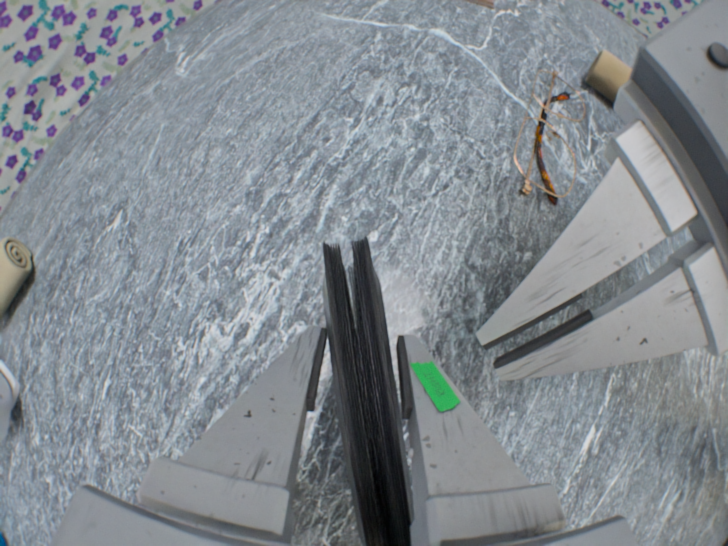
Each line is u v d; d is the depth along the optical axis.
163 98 0.228
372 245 0.191
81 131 0.222
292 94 0.224
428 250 0.191
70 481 0.138
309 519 0.147
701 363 0.170
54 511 0.126
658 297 0.059
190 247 0.189
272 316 0.179
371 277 0.096
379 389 0.088
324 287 0.101
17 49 0.117
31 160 0.203
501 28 0.263
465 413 0.075
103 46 0.202
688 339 0.054
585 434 0.160
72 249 0.187
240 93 0.226
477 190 0.203
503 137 0.217
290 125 0.215
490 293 0.184
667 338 0.058
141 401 0.161
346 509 0.149
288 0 0.271
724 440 0.147
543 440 0.160
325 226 0.194
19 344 0.163
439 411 0.075
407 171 0.205
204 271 0.185
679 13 0.223
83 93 0.218
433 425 0.071
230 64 0.238
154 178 0.204
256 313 0.179
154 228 0.192
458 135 0.215
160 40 0.256
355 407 0.087
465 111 0.223
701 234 0.054
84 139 0.219
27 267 0.169
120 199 0.199
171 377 0.167
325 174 0.204
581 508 0.145
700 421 0.156
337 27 0.252
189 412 0.161
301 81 0.229
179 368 0.168
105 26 0.186
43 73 0.160
